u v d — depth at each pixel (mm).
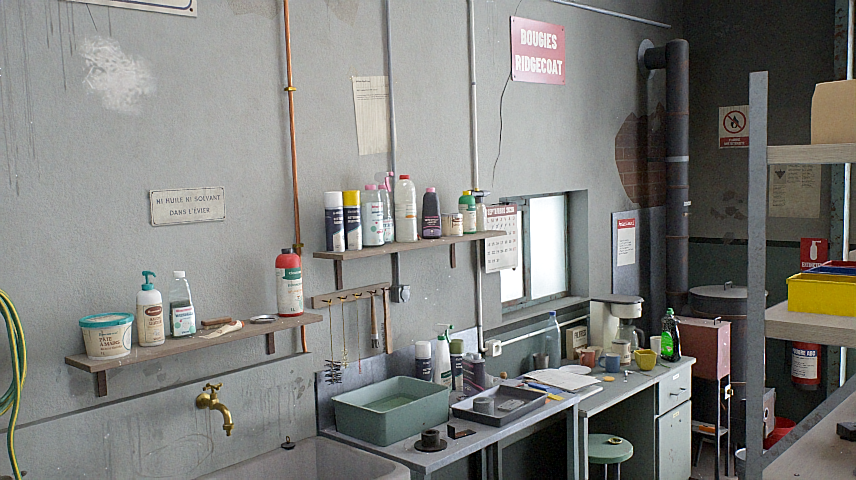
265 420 2612
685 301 4563
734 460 4296
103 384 2225
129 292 2278
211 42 2440
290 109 2654
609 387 3525
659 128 4755
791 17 4483
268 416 2620
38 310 2089
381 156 3014
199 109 2420
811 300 1724
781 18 4521
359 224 2756
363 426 2688
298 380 2707
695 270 5038
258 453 2597
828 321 1637
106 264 2223
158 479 2329
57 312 2127
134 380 2302
